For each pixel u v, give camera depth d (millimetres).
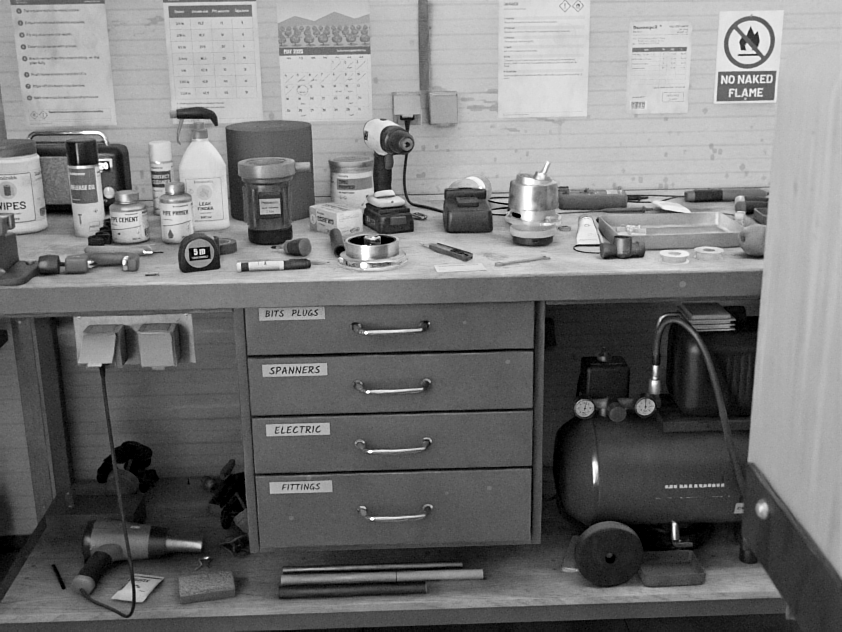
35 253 2178
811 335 810
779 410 881
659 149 2629
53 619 2201
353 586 2237
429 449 2110
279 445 2096
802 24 2554
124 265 2024
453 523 2159
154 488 2734
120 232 2230
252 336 2029
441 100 2523
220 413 2788
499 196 2648
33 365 2729
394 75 2554
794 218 838
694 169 2646
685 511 2248
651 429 2251
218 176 2320
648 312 2750
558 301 2047
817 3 2541
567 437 2275
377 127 2265
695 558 2324
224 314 2711
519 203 2148
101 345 1992
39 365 2732
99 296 1962
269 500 2130
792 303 846
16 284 1949
